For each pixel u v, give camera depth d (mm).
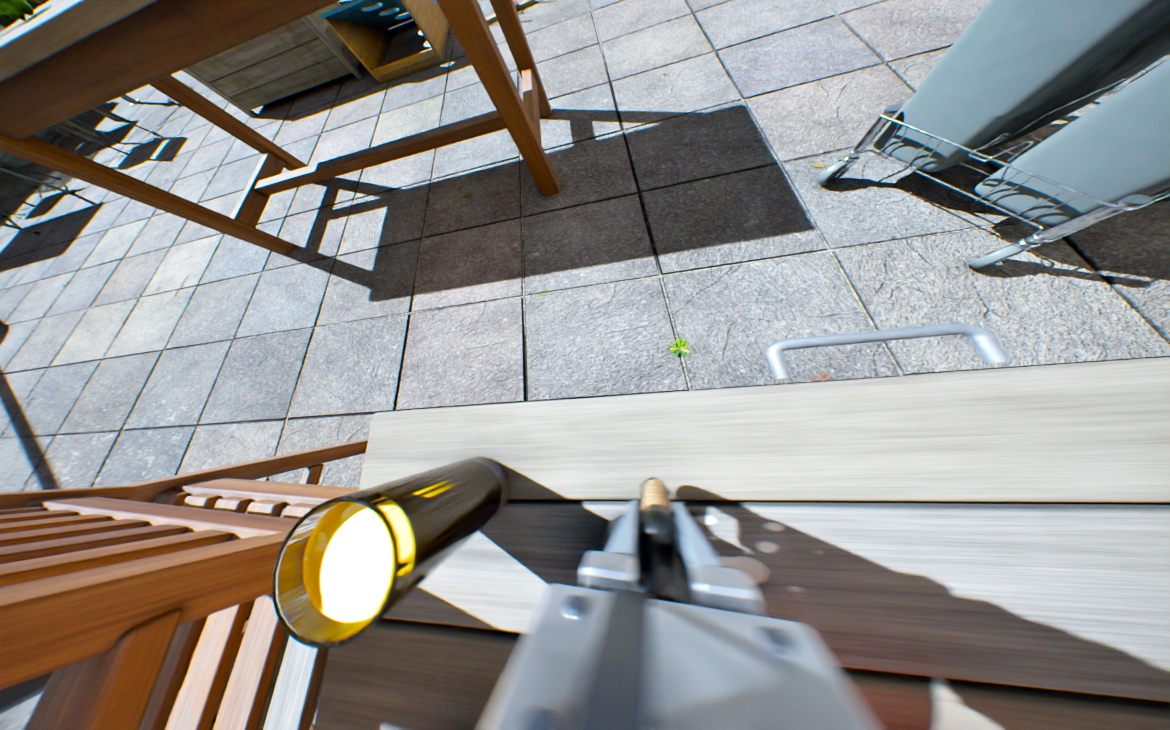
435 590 215
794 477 191
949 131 593
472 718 182
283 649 710
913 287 688
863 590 164
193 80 3019
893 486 178
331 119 1835
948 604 155
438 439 260
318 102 1992
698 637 66
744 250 827
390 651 207
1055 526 156
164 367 1258
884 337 212
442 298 1030
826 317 708
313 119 1901
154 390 1213
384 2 1581
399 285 1106
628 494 209
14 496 377
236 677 344
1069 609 145
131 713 154
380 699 197
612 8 1533
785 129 958
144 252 1743
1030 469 167
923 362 628
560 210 1058
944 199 750
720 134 1016
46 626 139
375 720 194
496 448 245
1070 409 172
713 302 790
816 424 199
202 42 602
